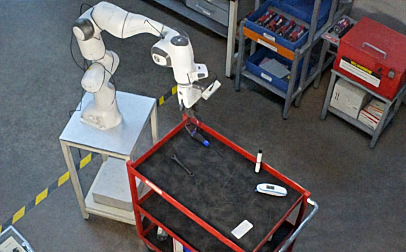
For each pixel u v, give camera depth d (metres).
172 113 3.835
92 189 3.192
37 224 3.181
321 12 3.465
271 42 3.423
